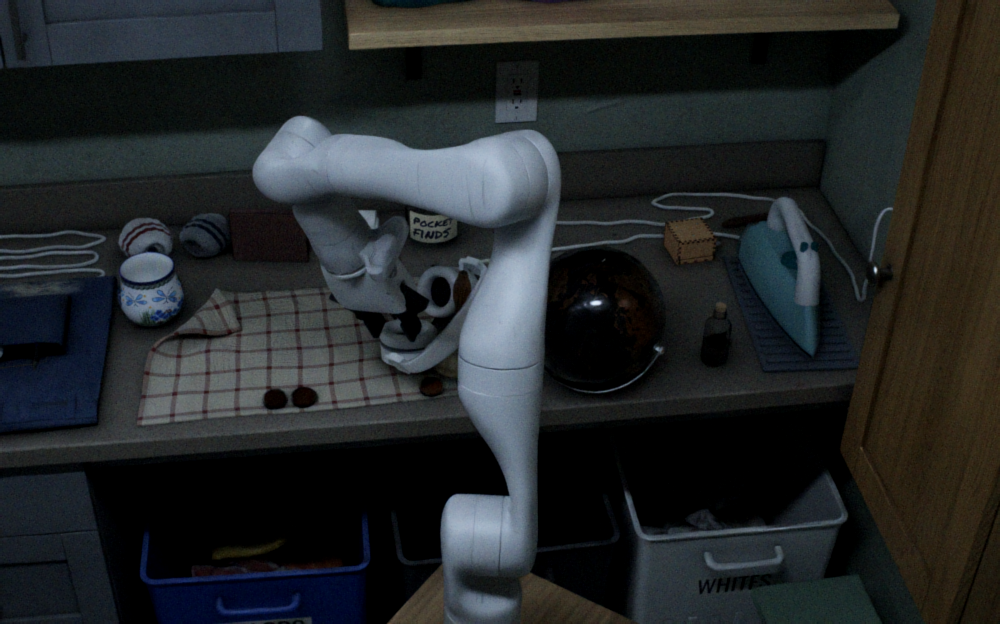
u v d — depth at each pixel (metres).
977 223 1.593
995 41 1.514
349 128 2.284
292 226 2.199
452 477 2.520
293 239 2.214
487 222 1.386
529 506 1.522
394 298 1.770
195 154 2.270
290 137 1.591
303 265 2.236
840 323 2.132
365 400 1.967
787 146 2.409
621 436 2.681
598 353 1.893
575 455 2.510
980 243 1.589
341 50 2.198
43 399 1.917
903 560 1.852
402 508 2.697
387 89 2.252
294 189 1.576
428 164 1.416
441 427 1.956
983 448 1.599
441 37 1.925
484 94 2.283
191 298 2.158
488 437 1.494
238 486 2.611
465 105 2.290
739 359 2.063
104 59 1.817
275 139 1.598
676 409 2.001
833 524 2.279
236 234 2.210
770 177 2.443
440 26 1.927
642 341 1.906
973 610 1.721
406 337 1.963
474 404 1.477
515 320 1.448
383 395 1.976
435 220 2.242
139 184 2.268
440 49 2.223
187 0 1.793
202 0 1.797
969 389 1.643
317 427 1.924
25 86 2.152
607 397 1.987
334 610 2.241
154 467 2.353
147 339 2.072
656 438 2.695
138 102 2.199
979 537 1.637
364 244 1.709
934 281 1.719
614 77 2.299
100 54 1.811
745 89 2.349
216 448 1.919
